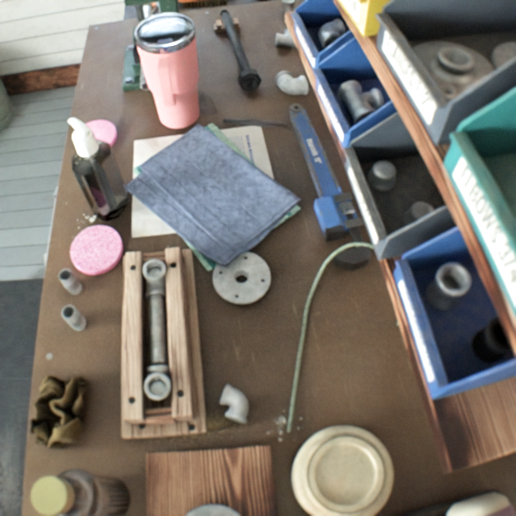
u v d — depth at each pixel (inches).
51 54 88.25
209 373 20.09
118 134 32.63
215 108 33.60
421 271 14.82
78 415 18.64
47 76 91.31
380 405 17.94
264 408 18.60
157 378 18.26
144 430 17.80
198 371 19.66
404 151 18.40
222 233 25.19
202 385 19.19
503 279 8.08
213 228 25.49
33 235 67.51
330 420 17.81
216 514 14.73
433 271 14.74
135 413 17.29
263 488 15.48
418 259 14.19
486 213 8.69
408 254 13.85
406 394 18.08
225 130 31.81
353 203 26.32
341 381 19.05
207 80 36.05
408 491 14.95
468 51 13.35
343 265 23.01
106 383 20.07
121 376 20.29
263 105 33.32
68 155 31.58
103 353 21.22
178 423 17.95
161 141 31.65
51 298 23.67
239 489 15.55
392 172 17.21
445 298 13.26
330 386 18.96
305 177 28.15
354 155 17.47
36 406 18.30
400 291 14.43
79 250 25.41
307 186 27.63
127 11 51.72
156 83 29.27
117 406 19.20
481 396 11.48
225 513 14.73
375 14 13.46
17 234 67.84
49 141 82.47
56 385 19.37
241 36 40.08
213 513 14.77
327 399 18.53
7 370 51.80
